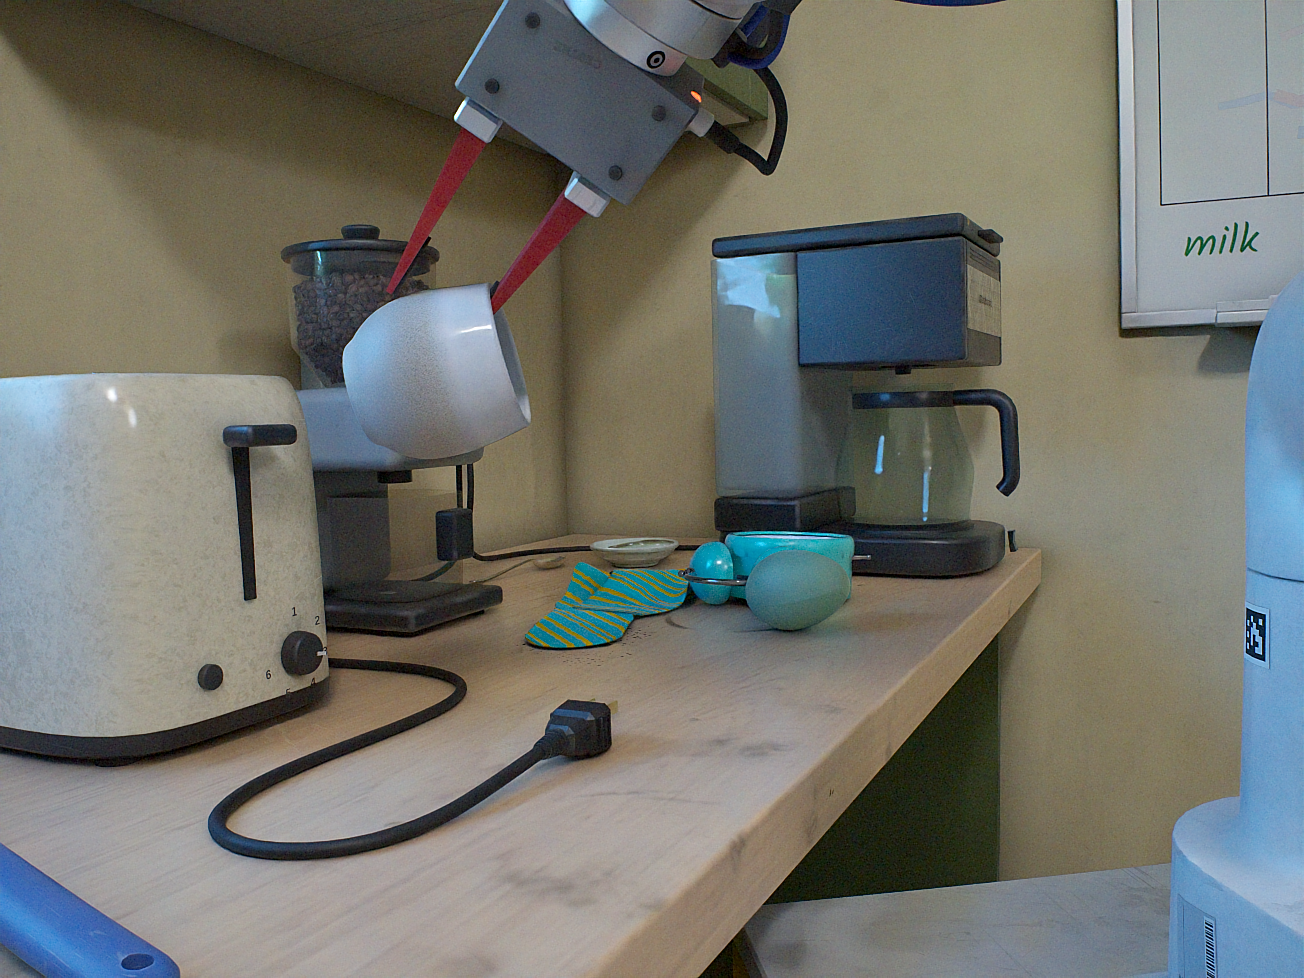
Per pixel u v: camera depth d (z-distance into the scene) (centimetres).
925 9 124.3
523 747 53.0
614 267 145.6
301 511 59.3
